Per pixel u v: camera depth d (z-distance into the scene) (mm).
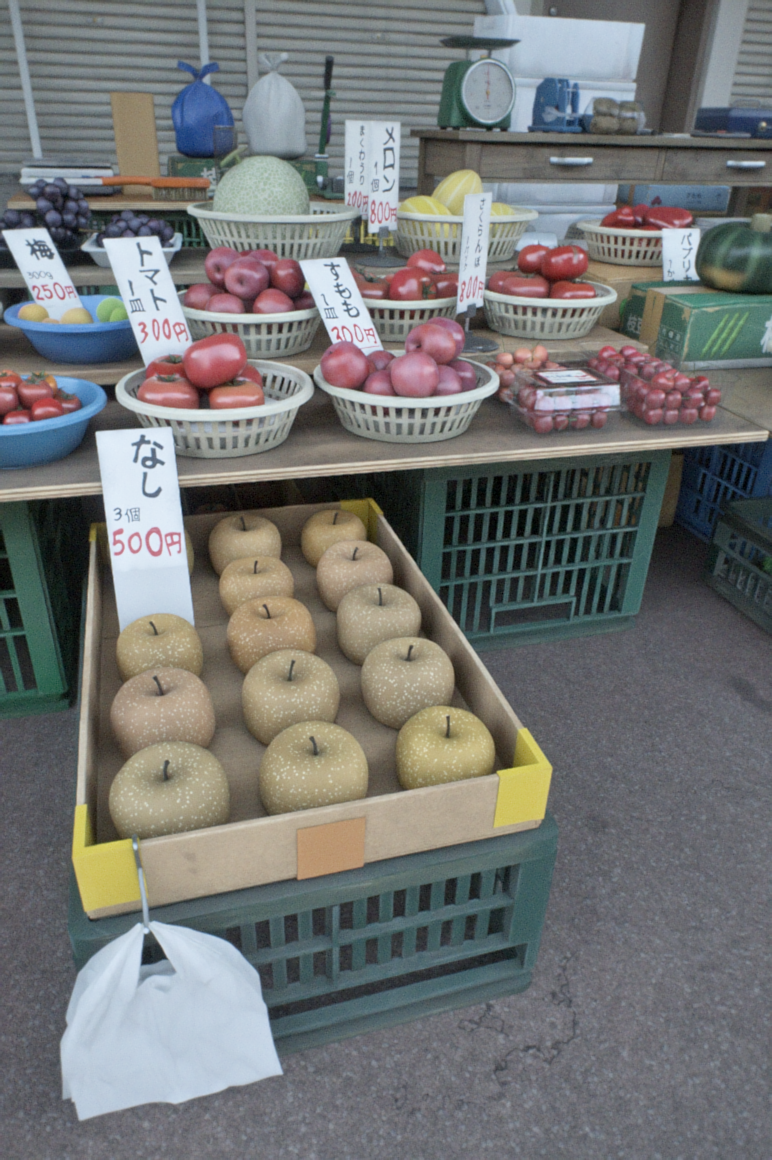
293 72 4802
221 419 793
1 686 1017
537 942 696
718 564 1346
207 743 660
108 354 971
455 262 1329
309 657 691
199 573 943
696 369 959
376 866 603
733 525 1306
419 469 1029
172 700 634
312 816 553
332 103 4935
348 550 873
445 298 1123
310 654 695
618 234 1387
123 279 907
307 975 643
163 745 590
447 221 1273
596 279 1369
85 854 515
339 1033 678
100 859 519
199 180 2120
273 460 847
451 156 2415
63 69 4497
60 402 830
